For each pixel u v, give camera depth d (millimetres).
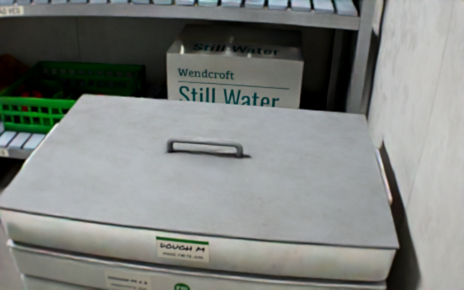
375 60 1138
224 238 652
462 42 573
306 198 724
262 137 879
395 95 923
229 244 655
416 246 704
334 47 1578
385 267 652
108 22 1668
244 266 674
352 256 646
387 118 979
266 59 1241
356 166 804
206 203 706
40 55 1756
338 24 1074
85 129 884
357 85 1140
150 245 672
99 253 693
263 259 663
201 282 700
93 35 1698
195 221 669
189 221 669
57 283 749
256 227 663
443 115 638
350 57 1544
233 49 1291
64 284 749
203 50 1279
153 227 655
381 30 1083
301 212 694
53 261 717
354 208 704
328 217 685
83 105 970
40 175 748
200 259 675
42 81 1517
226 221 672
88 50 1729
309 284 680
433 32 696
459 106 578
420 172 725
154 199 709
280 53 1278
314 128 915
